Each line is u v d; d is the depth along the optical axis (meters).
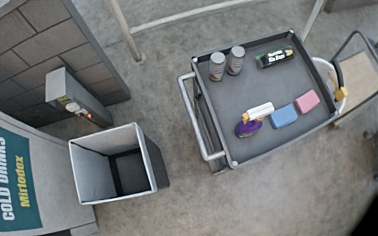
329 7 1.836
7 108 1.311
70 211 1.055
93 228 1.201
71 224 0.990
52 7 0.780
